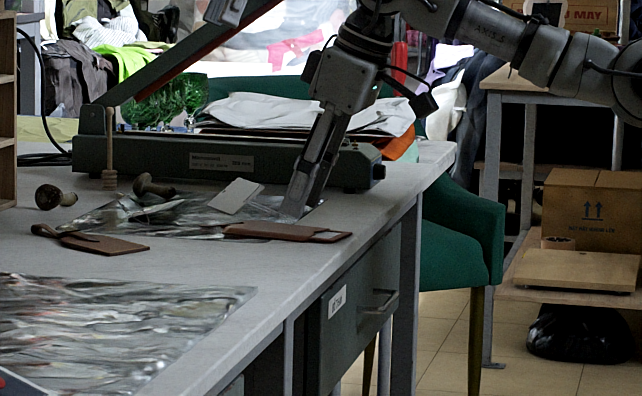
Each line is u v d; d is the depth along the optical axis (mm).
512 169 5712
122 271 1775
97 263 1813
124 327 1535
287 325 1759
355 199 2274
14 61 2123
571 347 4648
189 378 1371
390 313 2410
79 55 6407
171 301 1643
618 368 4615
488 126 4491
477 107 5765
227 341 1494
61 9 7316
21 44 4752
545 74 1883
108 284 1711
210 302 1644
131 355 1438
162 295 1668
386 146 2874
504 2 5796
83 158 2384
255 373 1770
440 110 5814
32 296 1649
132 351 1451
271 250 1909
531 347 4726
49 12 7033
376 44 1914
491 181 4512
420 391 4337
